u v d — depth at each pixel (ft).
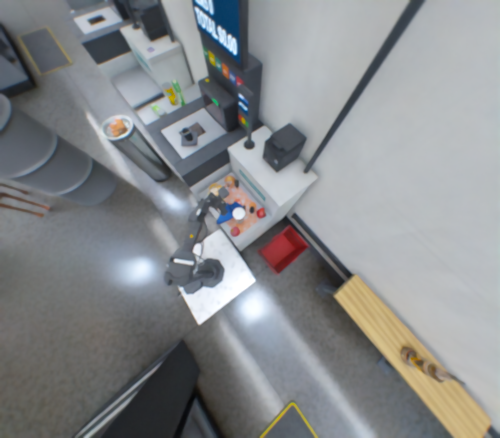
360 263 3.098
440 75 1.038
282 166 2.404
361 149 1.742
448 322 2.232
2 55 6.453
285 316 4.345
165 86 3.254
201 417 3.378
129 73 4.100
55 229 4.993
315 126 2.035
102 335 4.162
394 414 3.758
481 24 0.838
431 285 2.085
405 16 0.901
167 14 3.242
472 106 1.012
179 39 3.465
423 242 1.817
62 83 6.938
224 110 2.340
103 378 3.895
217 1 1.578
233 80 2.162
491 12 0.802
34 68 7.205
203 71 3.471
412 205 1.669
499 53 0.846
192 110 2.865
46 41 7.740
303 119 2.118
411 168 1.477
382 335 2.974
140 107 3.929
